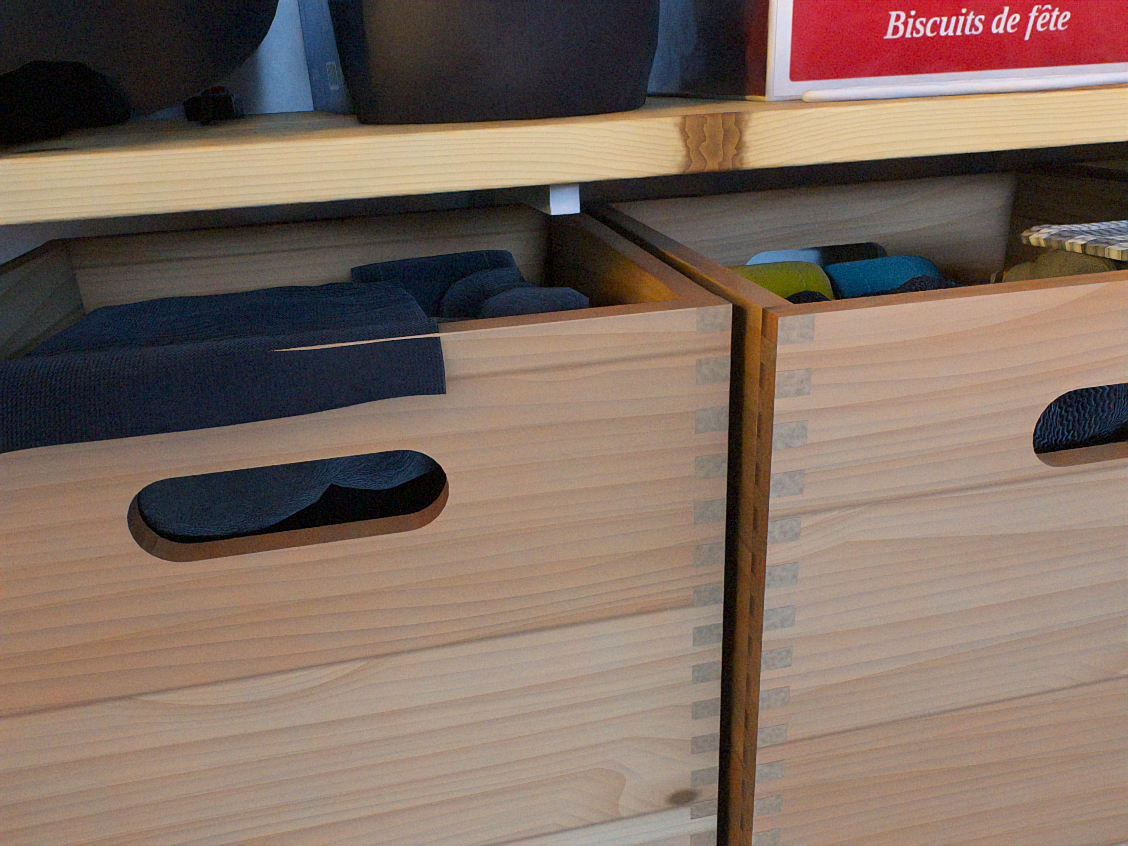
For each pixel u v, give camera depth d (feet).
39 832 0.973
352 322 1.056
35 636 0.885
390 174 0.828
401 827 1.077
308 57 1.587
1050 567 1.045
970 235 1.804
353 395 0.827
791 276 1.497
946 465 0.957
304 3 1.516
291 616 0.936
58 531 0.849
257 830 1.034
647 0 0.957
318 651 0.959
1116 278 0.923
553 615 1.004
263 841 1.041
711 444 0.962
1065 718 1.153
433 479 1.210
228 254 1.585
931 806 1.164
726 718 1.163
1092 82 0.957
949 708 1.101
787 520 0.940
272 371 0.820
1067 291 0.904
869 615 1.016
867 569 0.989
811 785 1.102
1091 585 1.071
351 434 0.873
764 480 0.933
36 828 0.970
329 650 0.961
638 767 1.120
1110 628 1.106
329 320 1.069
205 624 0.919
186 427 0.790
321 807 1.040
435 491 1.158
